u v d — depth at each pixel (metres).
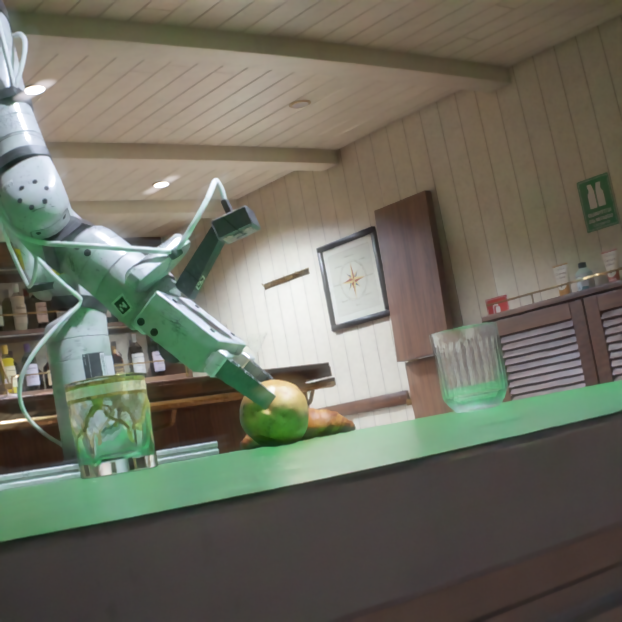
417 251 4.523
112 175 4.750
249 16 3.223
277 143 4.724
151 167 4.486
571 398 0.627
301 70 3.606
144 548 0.157
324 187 5.106
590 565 0.232
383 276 4.815
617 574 0.247
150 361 5.923
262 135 4.556
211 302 5.930
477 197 4.354
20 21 2.860
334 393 5.161
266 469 0.297
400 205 4.598
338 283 5.069
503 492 0.205
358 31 3.511
